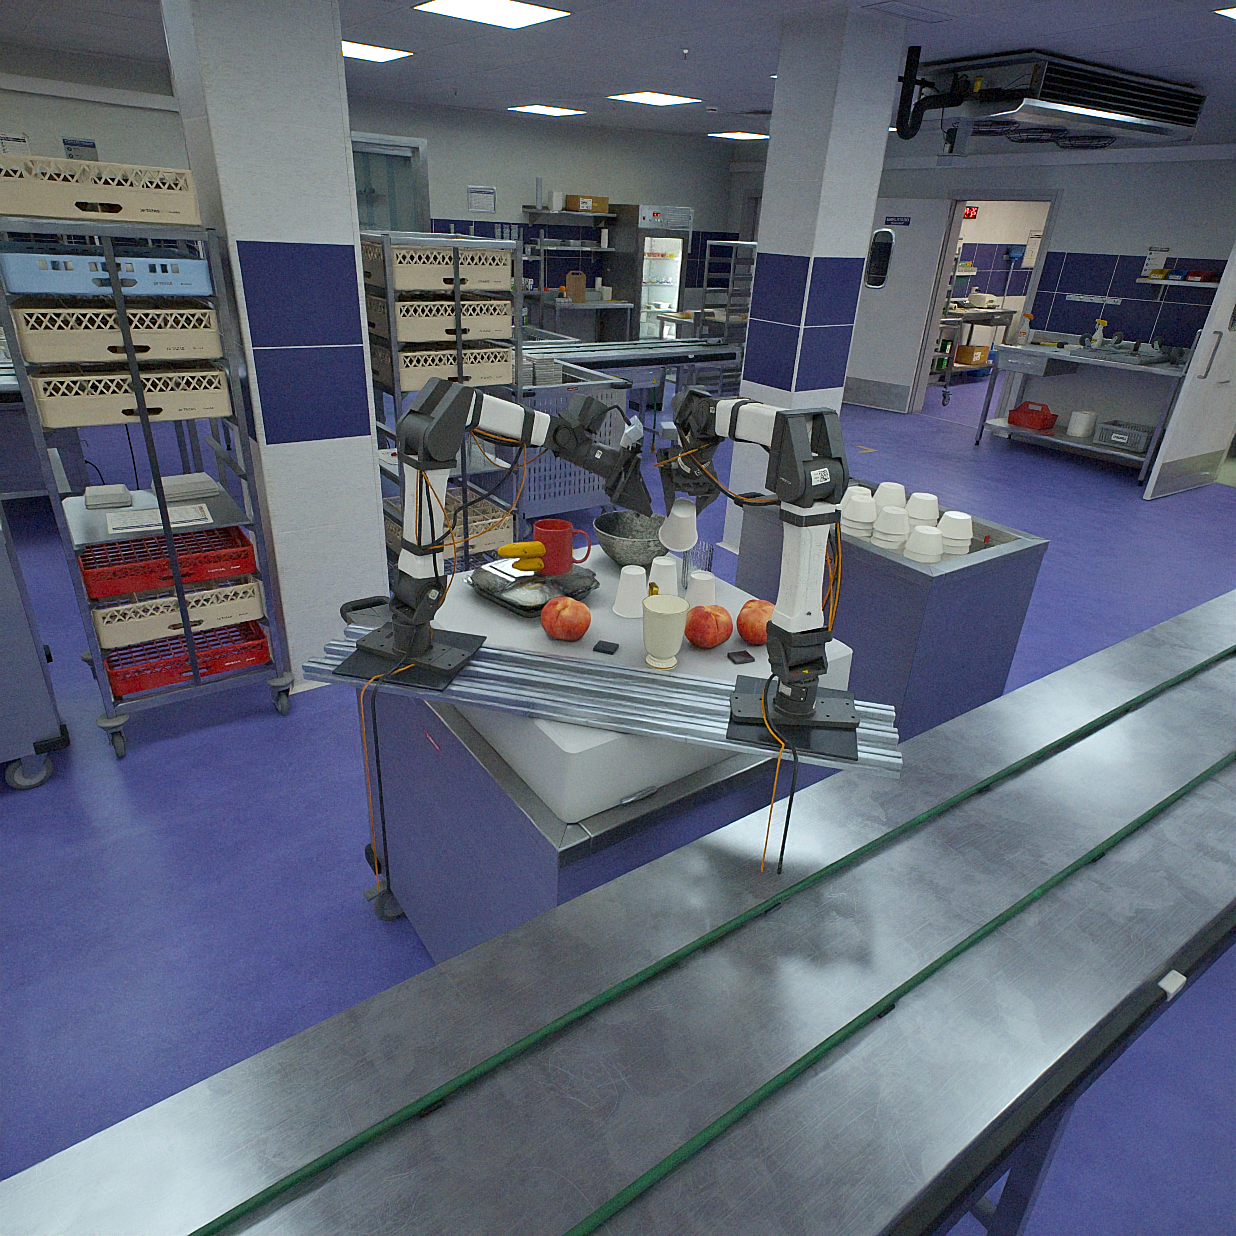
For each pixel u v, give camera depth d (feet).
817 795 4.778
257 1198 2.705
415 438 4.223
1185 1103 6.437
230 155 8.448
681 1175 2.869
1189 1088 6.550
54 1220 2.686
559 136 29.349
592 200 29.953
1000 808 4.764
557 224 30.512
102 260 7.702
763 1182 2.864
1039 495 21.054
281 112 8.562
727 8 12.595
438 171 27.439
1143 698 5.920
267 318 9.178
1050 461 24.273
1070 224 24.165
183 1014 6.651
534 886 4.546
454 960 3.613
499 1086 3.116
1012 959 3.786
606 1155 2.914
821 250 13.575
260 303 9.084
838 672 5.300
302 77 8.558
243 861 8.163
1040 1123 3.250
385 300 10.160
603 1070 3.191
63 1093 6.068
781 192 13.747
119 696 9.256
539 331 22.243
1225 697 6.077
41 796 8.909
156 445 21.111
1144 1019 3.700
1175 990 3.823
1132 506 20.535
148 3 15.146
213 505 9.693
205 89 8.143
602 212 30.354
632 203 31.967
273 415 9.587
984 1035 3.426
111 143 22.486
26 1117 5.915
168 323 8.172
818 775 5.398
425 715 5.412
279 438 9.720
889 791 4.849
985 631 8.995
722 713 4.391
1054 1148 4.479
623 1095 3.108
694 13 12.998
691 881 4.107
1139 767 5.215
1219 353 19.919
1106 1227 5.619
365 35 16.405
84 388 8.337
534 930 3.781
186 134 9.130
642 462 22.136
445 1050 3.235
